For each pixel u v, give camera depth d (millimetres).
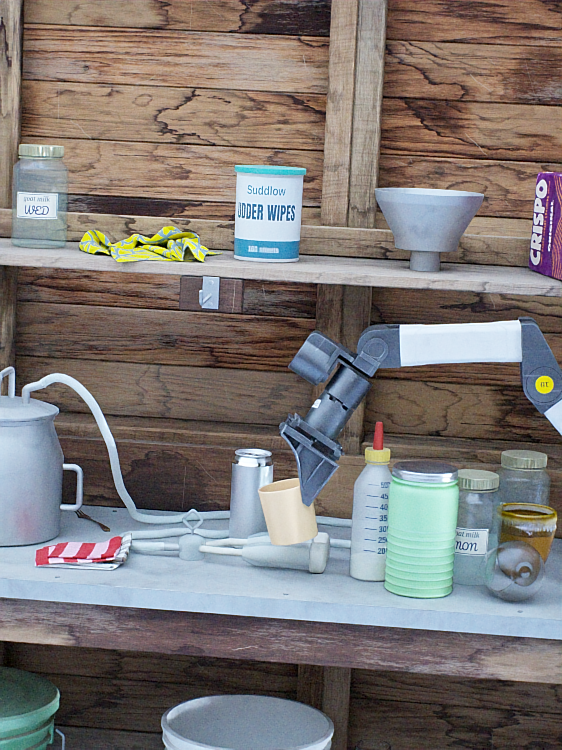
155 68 3249
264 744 3156
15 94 3229
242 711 3157
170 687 3416
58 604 2809
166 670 3409
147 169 3276
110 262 2937
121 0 3239
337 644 2772
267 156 3251
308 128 3236
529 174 3208
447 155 3219
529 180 3209
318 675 3288
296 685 3388
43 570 2823
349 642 2770
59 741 3454
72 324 3332
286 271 2910
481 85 3194
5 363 3278
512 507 2958
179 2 3229
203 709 3132
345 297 3184
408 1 3187
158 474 3236
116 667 3419
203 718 3133
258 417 3322
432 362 2769
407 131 3221
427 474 2737
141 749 3439
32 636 2820
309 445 2753
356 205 3159
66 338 3337
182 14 3231
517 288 2876
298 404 3311
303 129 3237
